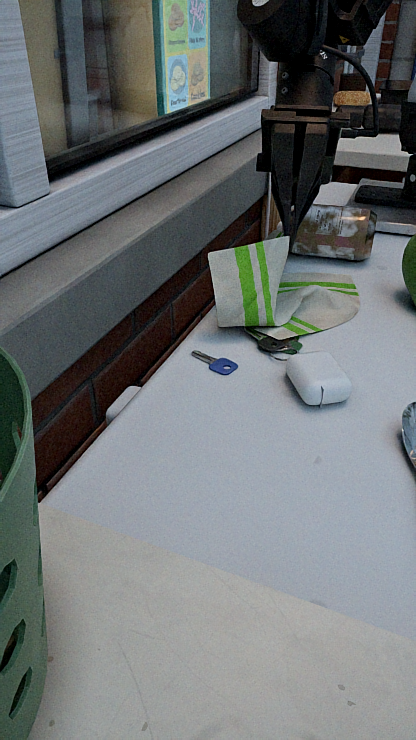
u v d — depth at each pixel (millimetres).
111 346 684
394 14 2372
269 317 534
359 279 658
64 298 540
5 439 202
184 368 500
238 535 344
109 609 238
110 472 390
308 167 506
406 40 2469
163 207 738
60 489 377
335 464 396
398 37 2475
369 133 523
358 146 1032
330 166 540
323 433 424
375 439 418
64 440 631
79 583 249
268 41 489
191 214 778
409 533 344
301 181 516
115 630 230
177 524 351
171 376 489
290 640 226
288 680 213
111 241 634
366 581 316
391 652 222
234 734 197
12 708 202
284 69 528
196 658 220
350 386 445
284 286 639
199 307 938
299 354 476
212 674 215
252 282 521
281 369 498
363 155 1002
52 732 198
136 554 261
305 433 424
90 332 598
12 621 153
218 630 230
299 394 456
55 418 606
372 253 725
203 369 498
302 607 238
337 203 904
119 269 626
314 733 197
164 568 255
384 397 462
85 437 682
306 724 200
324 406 452
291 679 213
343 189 970
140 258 667
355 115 1117
